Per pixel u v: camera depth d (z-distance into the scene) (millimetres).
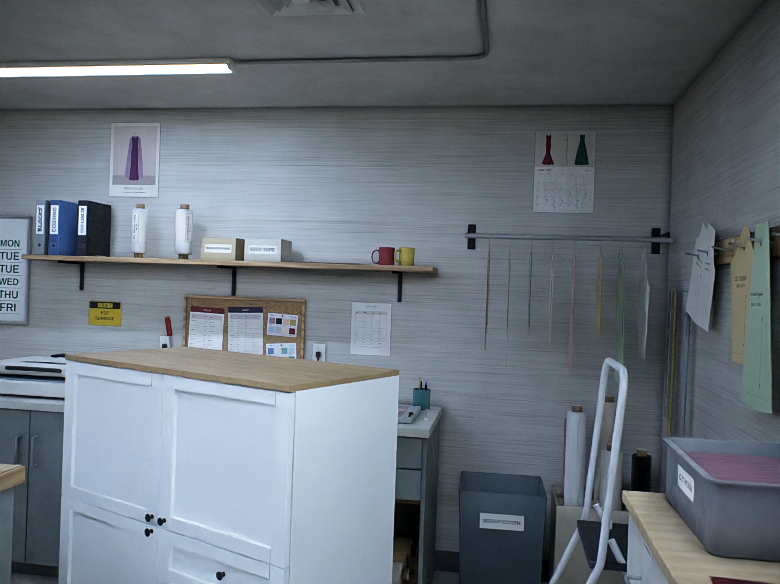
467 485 3542
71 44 2897
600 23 2476
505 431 3599
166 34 2740
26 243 4039
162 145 3916
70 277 4006
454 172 3648
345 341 3740
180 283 3896
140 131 3935
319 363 2402
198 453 2055
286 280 3795
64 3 2467
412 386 3680
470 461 3628
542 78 3128
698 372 2850
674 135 3423
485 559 3191
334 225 3752
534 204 3577
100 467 2312
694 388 2901
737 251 2287
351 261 3736
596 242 3529
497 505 3175
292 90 3462
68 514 2384
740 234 2393
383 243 3708
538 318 3574
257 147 3825
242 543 1933
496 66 2985
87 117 3992
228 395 1973
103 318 3968
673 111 3463
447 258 3652
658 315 3479
